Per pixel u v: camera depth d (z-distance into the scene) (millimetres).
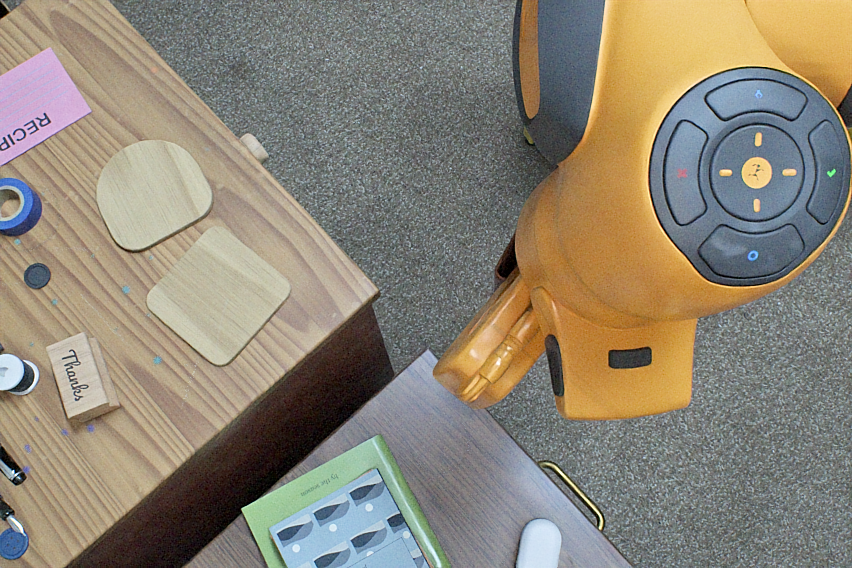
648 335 435
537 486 899
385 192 1748
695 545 1566
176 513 869
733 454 1603
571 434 1620
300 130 1787
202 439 721
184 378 734
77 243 766
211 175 779
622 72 325
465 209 1735
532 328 471
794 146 296
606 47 336
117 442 722
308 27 1845
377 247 1720
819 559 1554
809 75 354
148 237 757
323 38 1837
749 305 1671
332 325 742
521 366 486
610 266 337
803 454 1600
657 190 296
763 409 1622
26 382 719
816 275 1683
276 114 1797
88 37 816
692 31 312
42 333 747
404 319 1683
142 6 1868
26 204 755
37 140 789
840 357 1642
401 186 1750
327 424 1094
